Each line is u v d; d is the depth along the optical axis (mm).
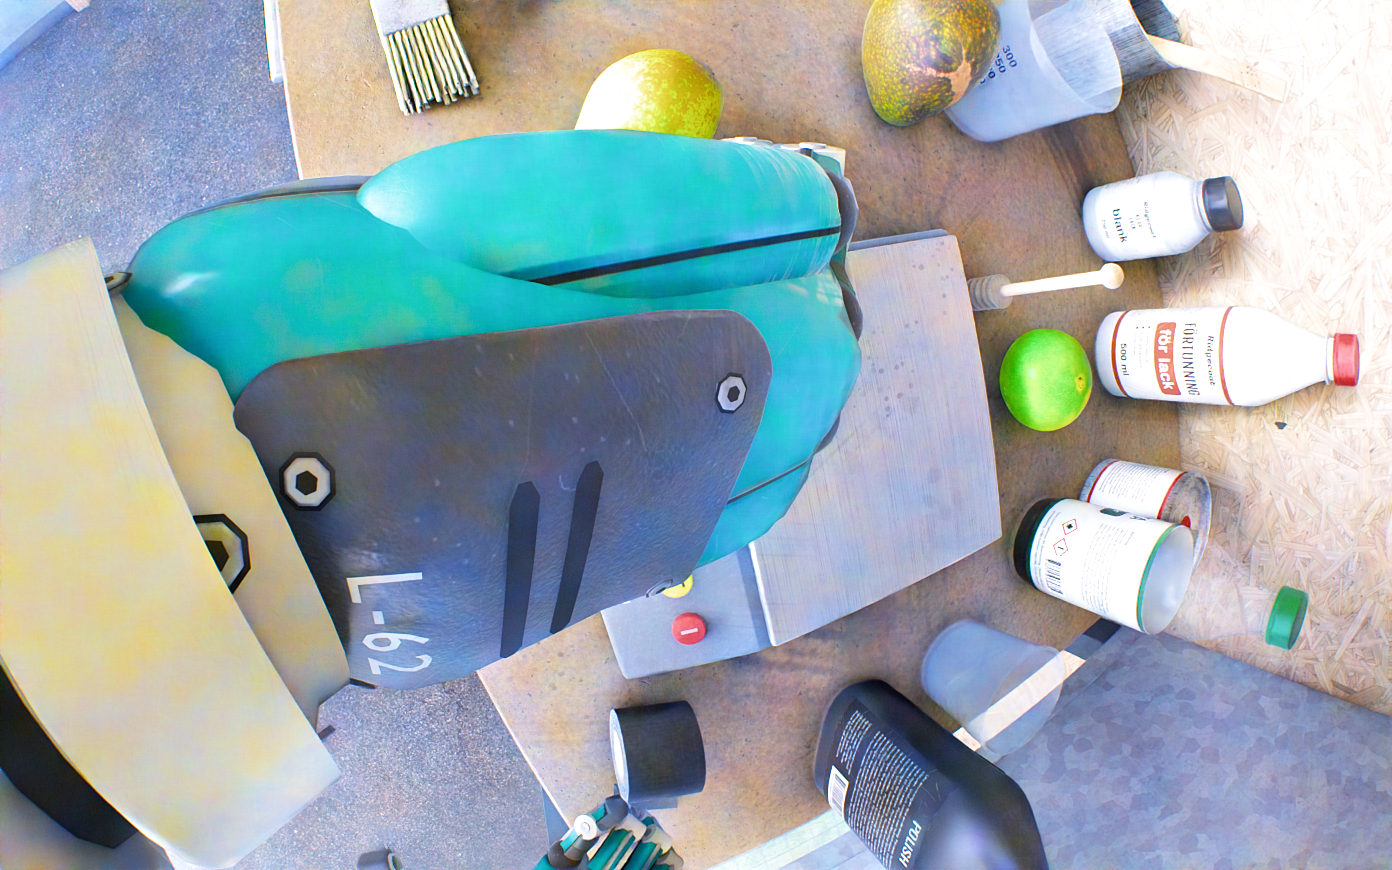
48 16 573
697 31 267
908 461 274
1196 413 404
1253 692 338
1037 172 343
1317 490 288
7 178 651
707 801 308
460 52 224
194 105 838
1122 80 300
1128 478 348
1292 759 248
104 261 808
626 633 265
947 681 354
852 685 322
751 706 310
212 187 883
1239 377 255
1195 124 307
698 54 269
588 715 282
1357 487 248
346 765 1059
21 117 635
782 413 54
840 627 322
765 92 281
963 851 196
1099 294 370
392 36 212
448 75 224
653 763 243
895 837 237
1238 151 280
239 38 848
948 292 274
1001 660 369
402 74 218
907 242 266
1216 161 304
